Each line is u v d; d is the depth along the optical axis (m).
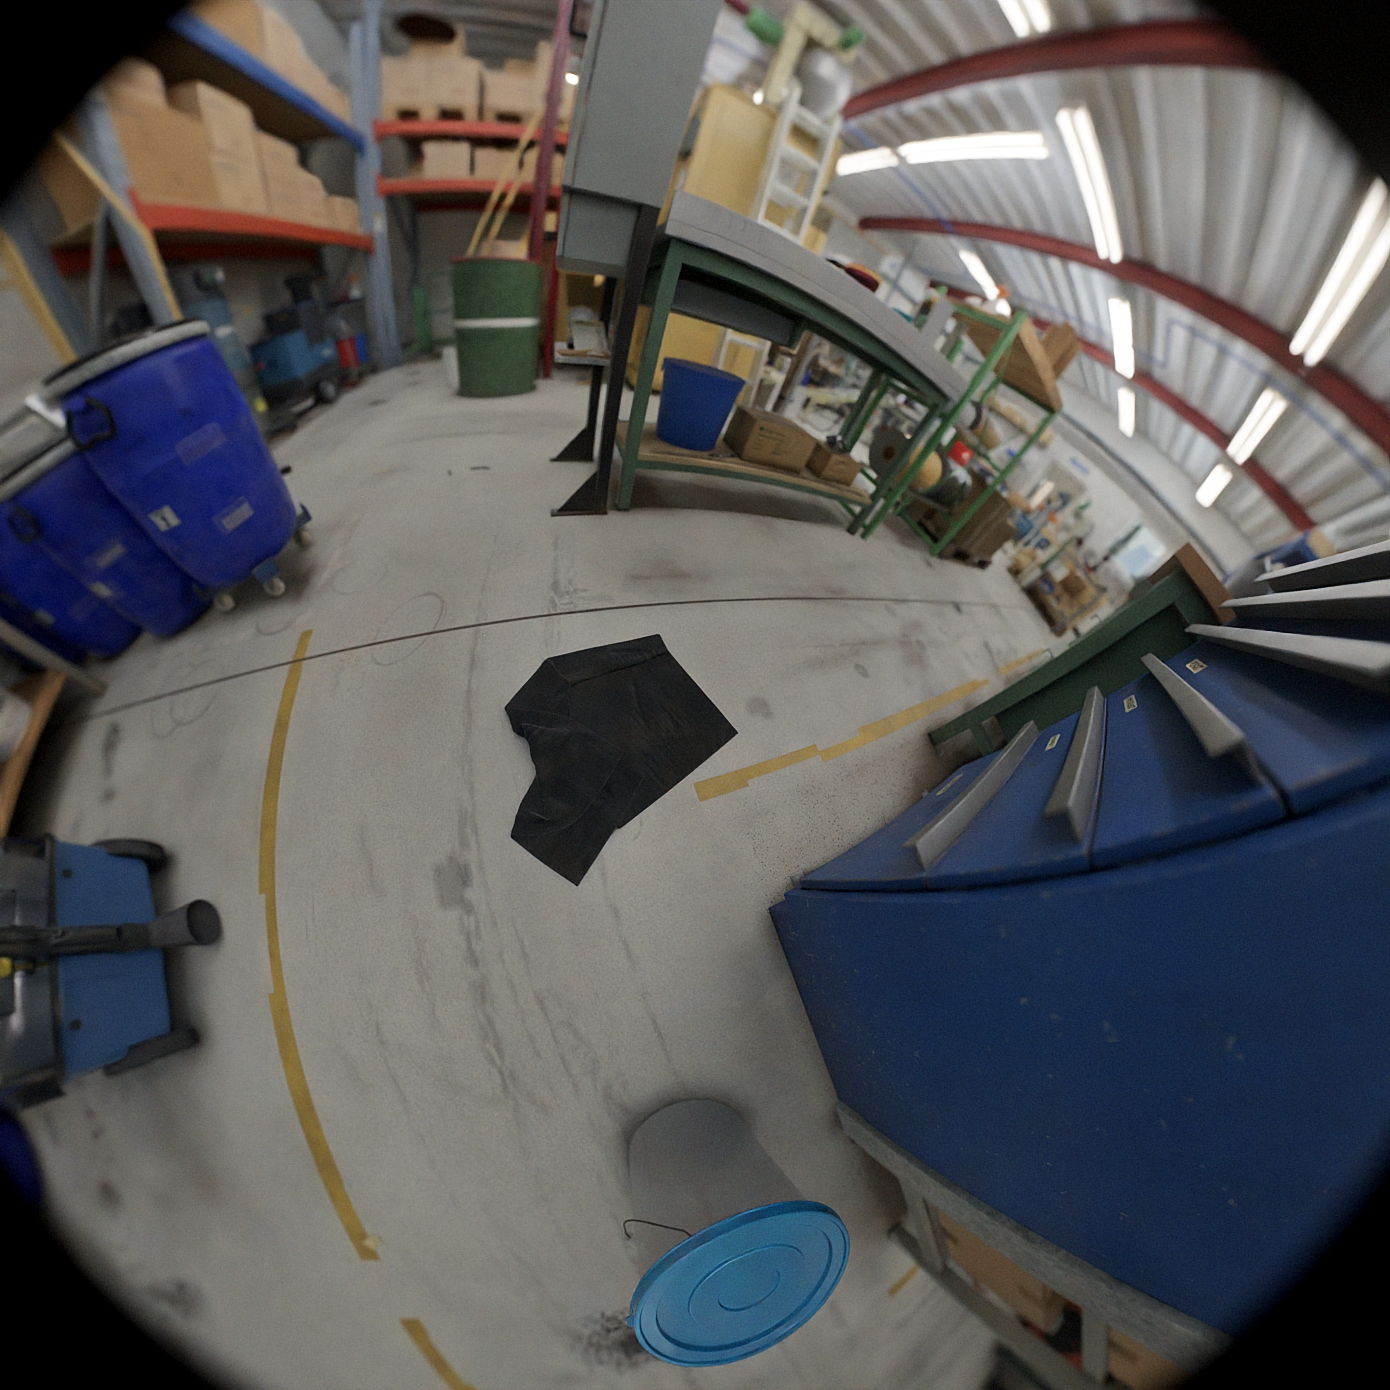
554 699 0.636
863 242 2.209
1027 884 0.161
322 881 0.313
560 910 0.454
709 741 0.696
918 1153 0.155
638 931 0.472
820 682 0.882
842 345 0.909
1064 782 0.184
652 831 0.572
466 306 0.900
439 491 0.865
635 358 1.846
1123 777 0.153
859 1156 0.256
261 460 0.301
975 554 2.004
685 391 0.785
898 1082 0.227
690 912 0.512
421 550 0.723
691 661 0.790
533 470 1.050
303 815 0.346
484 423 1.209
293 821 0.331
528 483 0.997
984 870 0.203
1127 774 0.151
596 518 0.977
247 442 0.243
